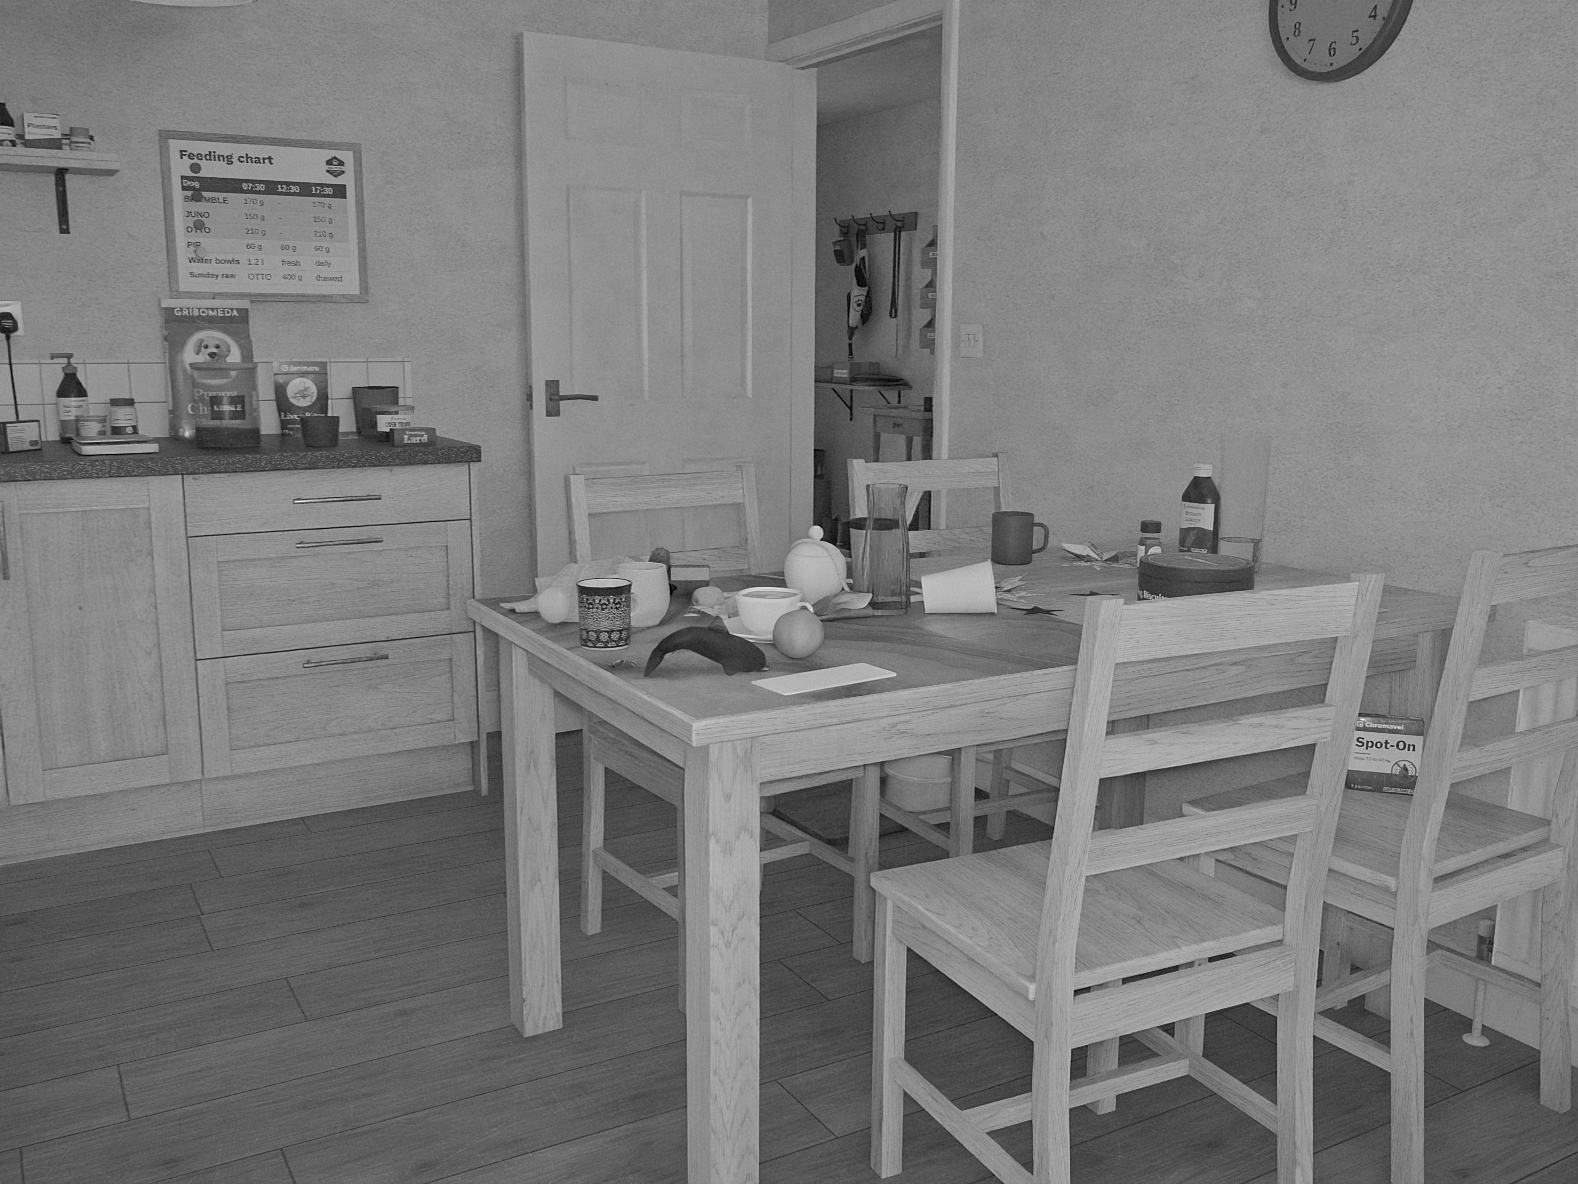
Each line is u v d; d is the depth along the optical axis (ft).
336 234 12.501
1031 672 6.180
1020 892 6.279
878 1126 6.639
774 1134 7.016
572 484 8.850
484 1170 6.701
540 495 13.364
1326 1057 7.795
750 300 14.247
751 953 5.813
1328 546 8.899
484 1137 6.973
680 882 8.128
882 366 25.359
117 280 11.722
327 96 12.313
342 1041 7.899
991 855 6.718
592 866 9.183
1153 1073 6.490
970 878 6.435
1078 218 10.613
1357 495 8.680
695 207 13.763
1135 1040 7.968
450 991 8.501
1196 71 9.500
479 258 13.203
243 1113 7.171
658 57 13.311
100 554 10.280
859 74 21.189
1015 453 11.488
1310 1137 6.012
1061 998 5.320
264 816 11.354
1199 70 9.477
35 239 11.380
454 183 12.979
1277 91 8.940
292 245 12.332
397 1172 6.680
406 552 11.405
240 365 10.862
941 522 12.374
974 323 11.807
